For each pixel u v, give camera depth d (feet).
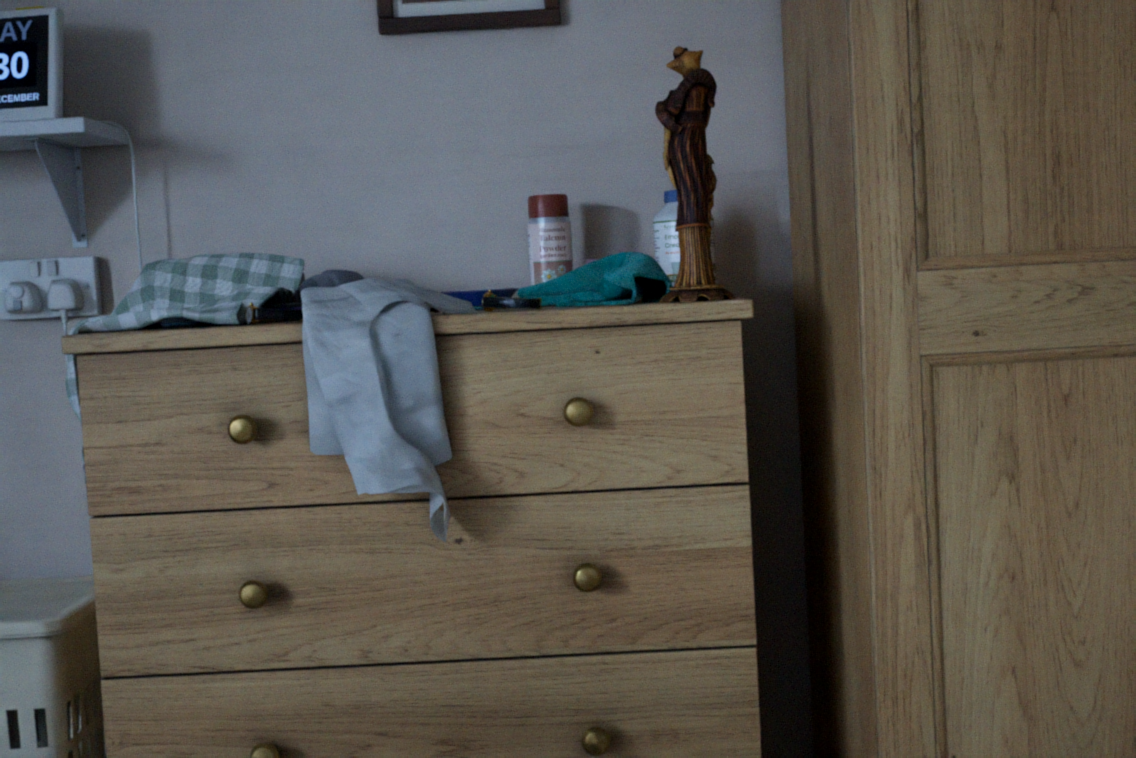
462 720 6.014
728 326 5.900
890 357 5.474
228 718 6.026
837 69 5.699
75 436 7.478
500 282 7.402
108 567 5.993
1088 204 5.455
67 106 7.375
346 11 7.328
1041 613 5.552
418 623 5.991
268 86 7.356
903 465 5.498
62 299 7.257
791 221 7.251
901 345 5.470
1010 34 5.421
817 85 6.212
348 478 5.958
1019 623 5.556
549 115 7.347
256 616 5.998
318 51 7.342
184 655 6.012
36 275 7.332
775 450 7.437
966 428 5.513
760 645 7.500
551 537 5.962
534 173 7.366
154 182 7.393
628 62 7.326
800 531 7.461
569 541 5.962
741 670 5.986
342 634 5.998
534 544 5.965
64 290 7.254
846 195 5.645
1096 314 5.455
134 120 7.375
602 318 5.865
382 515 5.966
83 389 5.949
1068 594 5.547
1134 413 5.501
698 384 5.916
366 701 6.014
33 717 6.445
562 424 5.933
